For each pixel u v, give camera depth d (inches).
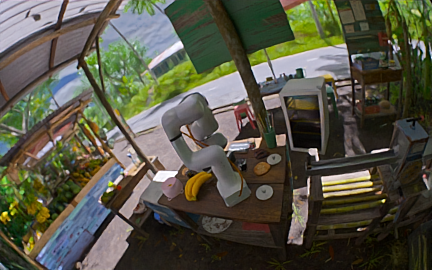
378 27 28.92
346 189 25.37
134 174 70.02
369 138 48.61
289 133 68.91
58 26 21.83
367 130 52.39
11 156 44.13
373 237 21.48
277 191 23.25
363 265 17.57
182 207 30.28
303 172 59.89
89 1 23.95
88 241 75.61
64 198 77.64
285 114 64.16
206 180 31.63
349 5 32.67
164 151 152.56
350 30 40.95
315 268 27.50
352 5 31.58
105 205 57.11
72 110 86.96
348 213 21.21
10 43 9.78
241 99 127.23
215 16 23.30
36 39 18.34
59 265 50.19
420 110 25.68
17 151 49.78
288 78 85.40
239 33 26.39
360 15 32.22
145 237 68.40
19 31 10.44
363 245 22.41
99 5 29.23
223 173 23.73
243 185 24.39
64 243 61.71
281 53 304.98
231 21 23.90
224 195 24.49
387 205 13.57
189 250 53.82
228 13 24.37
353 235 23.69
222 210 25.45
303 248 35.20
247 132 110.55
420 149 7.60
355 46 44.30
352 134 57.62
